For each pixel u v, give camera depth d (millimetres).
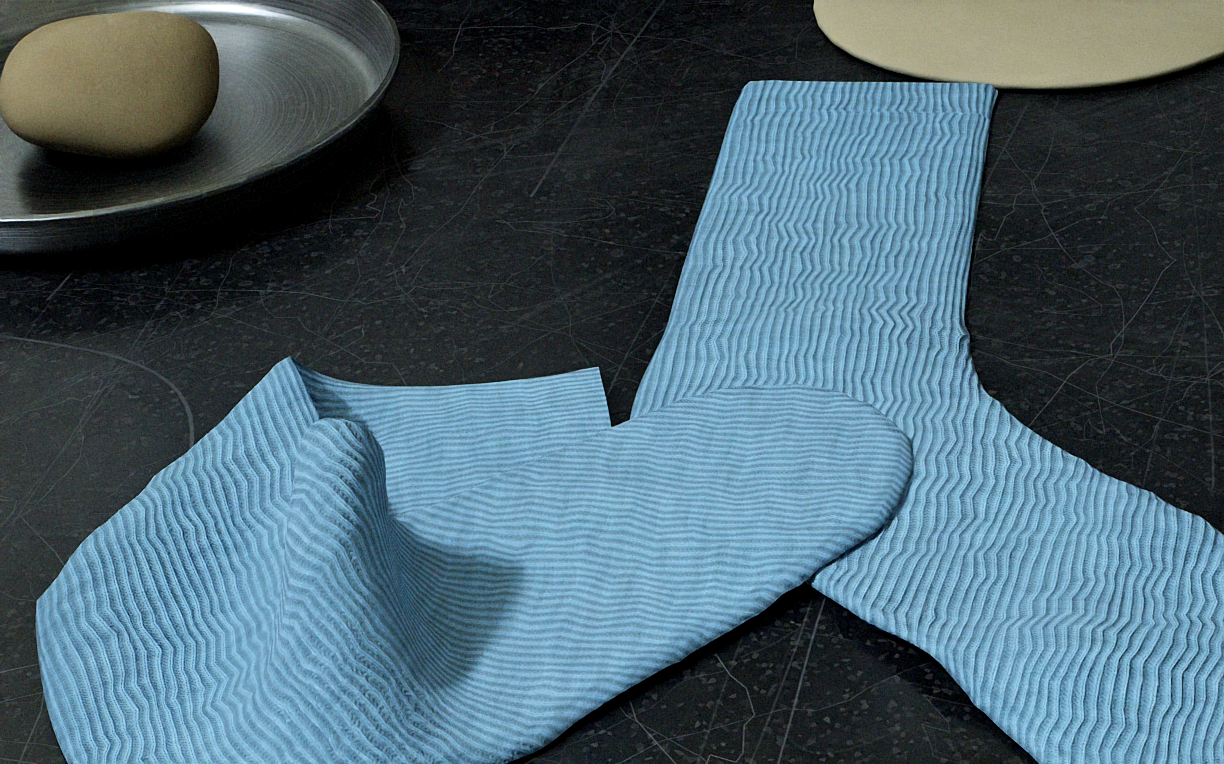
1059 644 490
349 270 640
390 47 710
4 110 683
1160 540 521
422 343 610
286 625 485
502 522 536
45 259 653
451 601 518
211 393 597
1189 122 679
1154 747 474
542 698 494
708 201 652
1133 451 558
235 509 537
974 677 490
